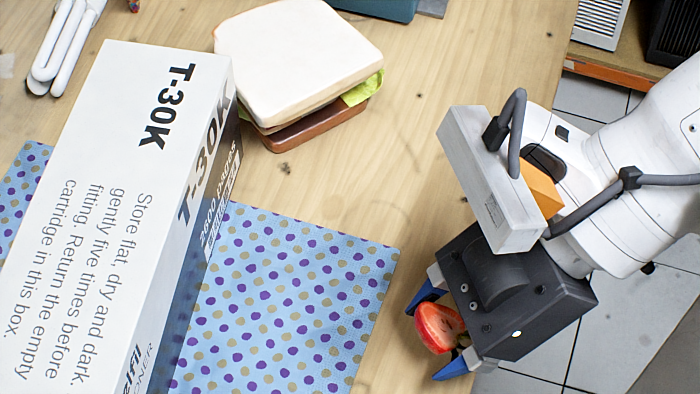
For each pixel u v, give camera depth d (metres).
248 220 0.810
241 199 0.823
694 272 1.798
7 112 0.876
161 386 0.699
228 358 0.740
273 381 0.729
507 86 0.894
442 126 0.574
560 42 0.927
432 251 0.795
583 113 2.013
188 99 0.720
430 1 0.947
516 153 0.536
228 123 0.772
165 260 0.660
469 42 0.925
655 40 1.899
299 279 0.779
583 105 2.025
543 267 0.628
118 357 0.602
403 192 0.828
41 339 0.608
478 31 0.933
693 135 0.559
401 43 0.923
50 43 0.873
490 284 0.634
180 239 0.689
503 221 0.523
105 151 0.693
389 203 0.821
